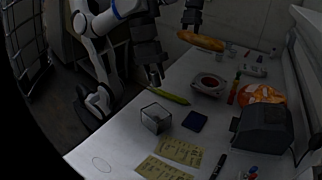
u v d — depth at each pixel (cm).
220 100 77.5
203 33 163.2
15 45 38.4
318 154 27.0
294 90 85.2
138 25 50.3
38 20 93.8
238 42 159.0
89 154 20.8
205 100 74.7
